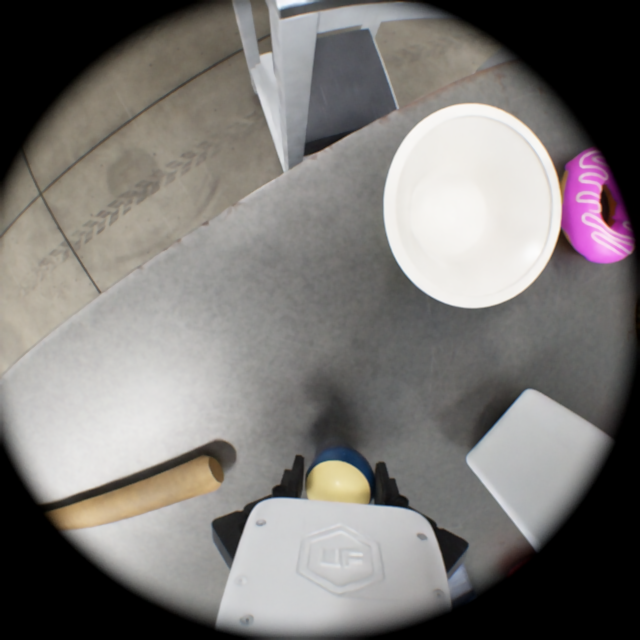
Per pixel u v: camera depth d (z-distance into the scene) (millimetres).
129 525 268
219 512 267
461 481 274
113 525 267
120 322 226
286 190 213
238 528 161
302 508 152
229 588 103
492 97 204
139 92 920
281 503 156
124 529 269
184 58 905
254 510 152
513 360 250
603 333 251
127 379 236
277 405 247
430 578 107
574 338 250
